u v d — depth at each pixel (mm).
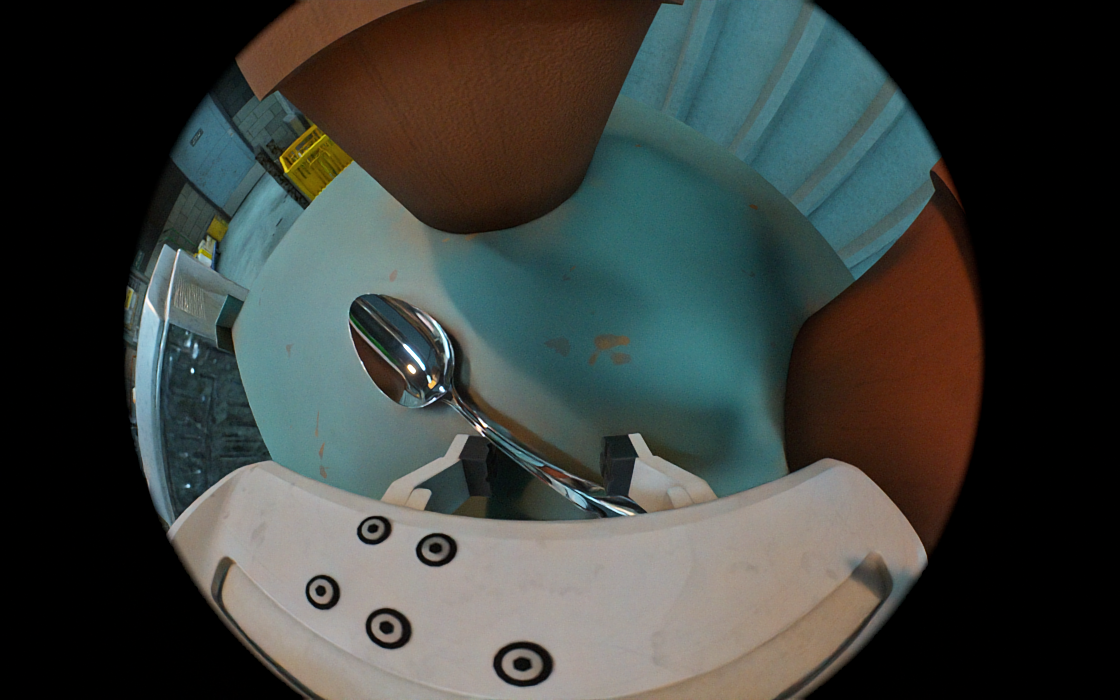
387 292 118
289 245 129
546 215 129
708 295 120
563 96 55
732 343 115
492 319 115
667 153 146
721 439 104
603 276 121
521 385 109
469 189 86
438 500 69
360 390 107
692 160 146
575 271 121
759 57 77
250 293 120
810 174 142
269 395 103
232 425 336
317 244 127
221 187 858
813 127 98
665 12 86
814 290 125
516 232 126
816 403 79
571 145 82
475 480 80
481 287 119
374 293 108
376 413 105
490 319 115
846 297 74
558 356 112
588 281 120
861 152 67
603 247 125
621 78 60
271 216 1206
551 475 85
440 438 103
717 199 137
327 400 105
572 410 107
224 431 300
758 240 131
